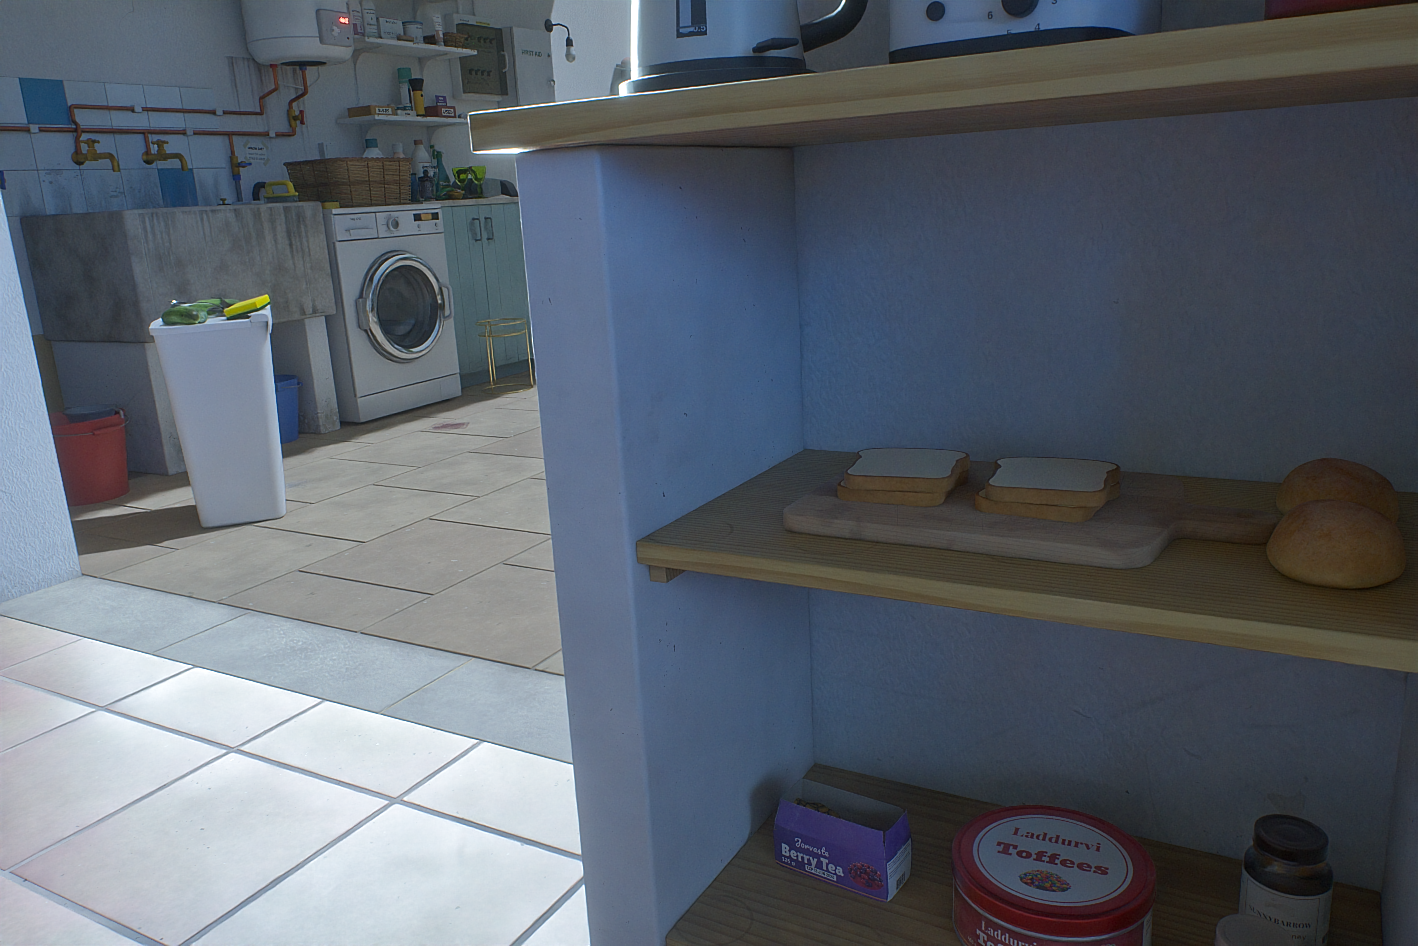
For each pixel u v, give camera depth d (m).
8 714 1.916
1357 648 0.706
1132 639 1.160
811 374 1.272
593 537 0.994
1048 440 1.152
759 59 0.913
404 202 4.583
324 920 1.304
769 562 0.917
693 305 1.044
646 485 0.995
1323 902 0.980
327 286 4.119
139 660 2.120
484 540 2.752
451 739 1.730
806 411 1.287
